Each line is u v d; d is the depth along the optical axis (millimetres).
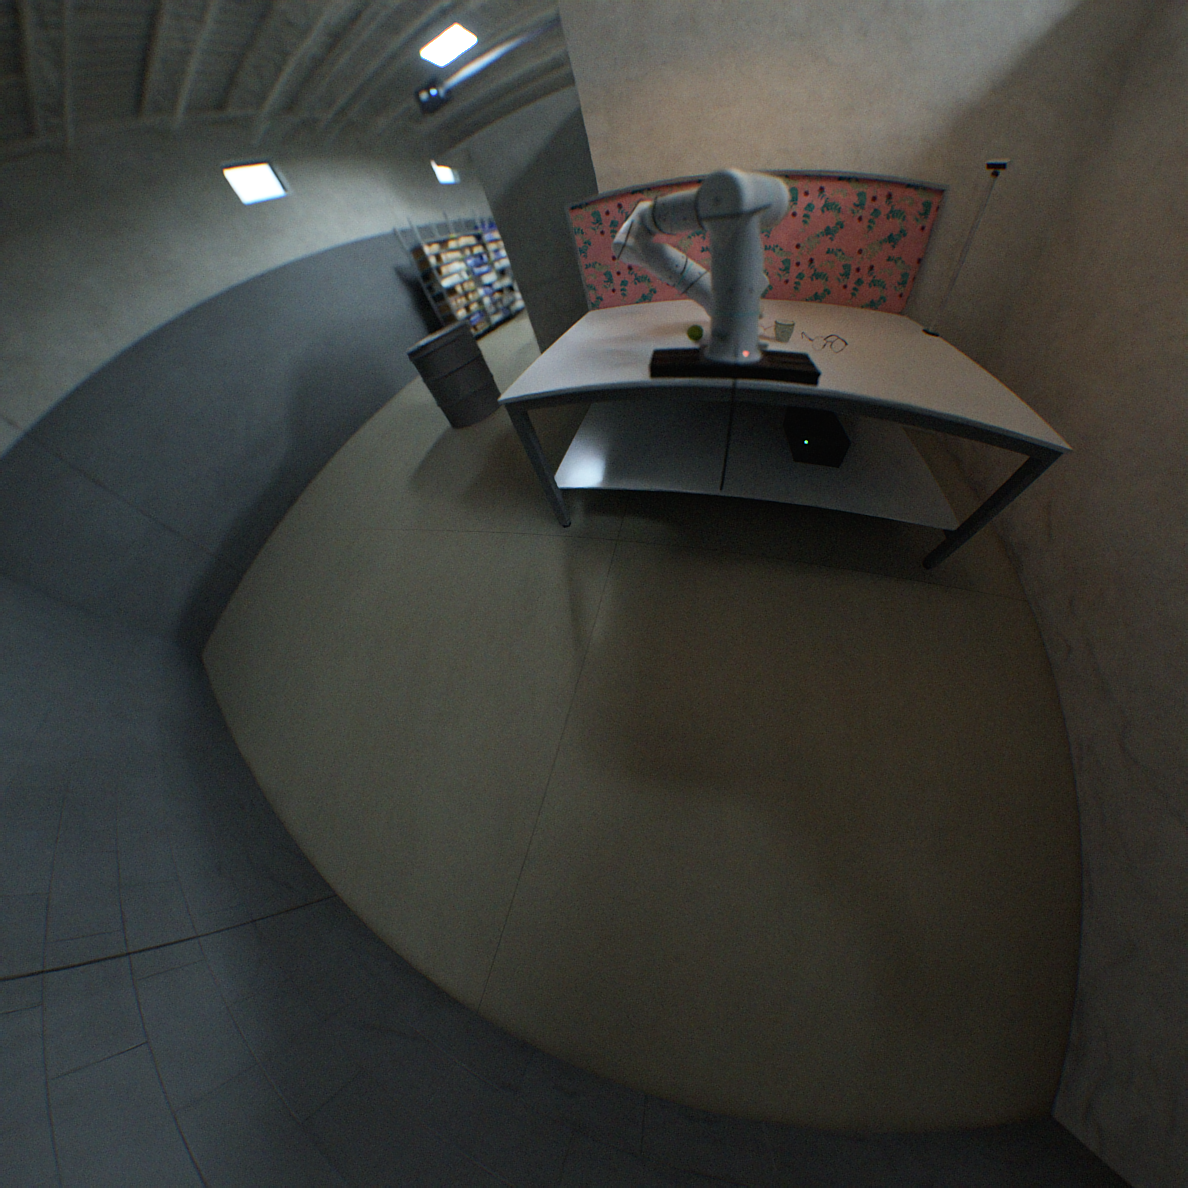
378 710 1201
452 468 2094
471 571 1477
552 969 562
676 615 1108
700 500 1354
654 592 1177
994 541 803
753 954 477
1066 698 402
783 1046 282
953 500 972
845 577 987
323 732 1208
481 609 1341
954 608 768
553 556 1390
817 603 976
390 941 645
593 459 1321
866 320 776
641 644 1086
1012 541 725
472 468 2002
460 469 2047
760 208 283
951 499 979
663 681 1000
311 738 1206
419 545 1712
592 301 1337
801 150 428
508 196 1462
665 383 685
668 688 984
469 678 1180
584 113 489
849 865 531
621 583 1233
